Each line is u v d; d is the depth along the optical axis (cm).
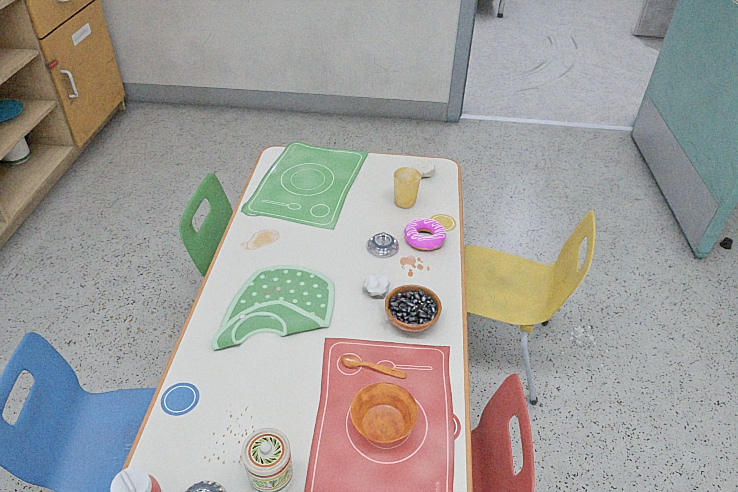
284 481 90.3
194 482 93.8
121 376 167.3
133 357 172.5
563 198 237.9
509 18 391.6
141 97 289.9
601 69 334.1
